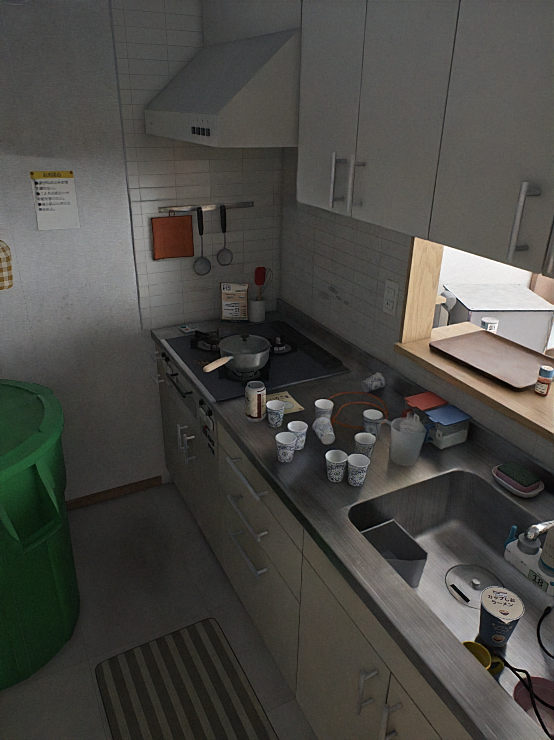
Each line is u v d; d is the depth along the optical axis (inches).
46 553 69.72
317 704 61.41
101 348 94.18
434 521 62.50
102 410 98.86
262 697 71.78
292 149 91.89
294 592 61.19
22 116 75.79
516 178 39.01
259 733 67.46
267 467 60.51
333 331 91.24
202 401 76.91
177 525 100.60
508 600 48.88
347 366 84.44
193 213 92.18
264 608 71.55
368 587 45.71
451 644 41.12
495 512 58.61
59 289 87.14
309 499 55.89
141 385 100.47
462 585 55.85
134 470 107.05
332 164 55.73
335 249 86.10
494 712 36.55
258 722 68.66
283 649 68.01
